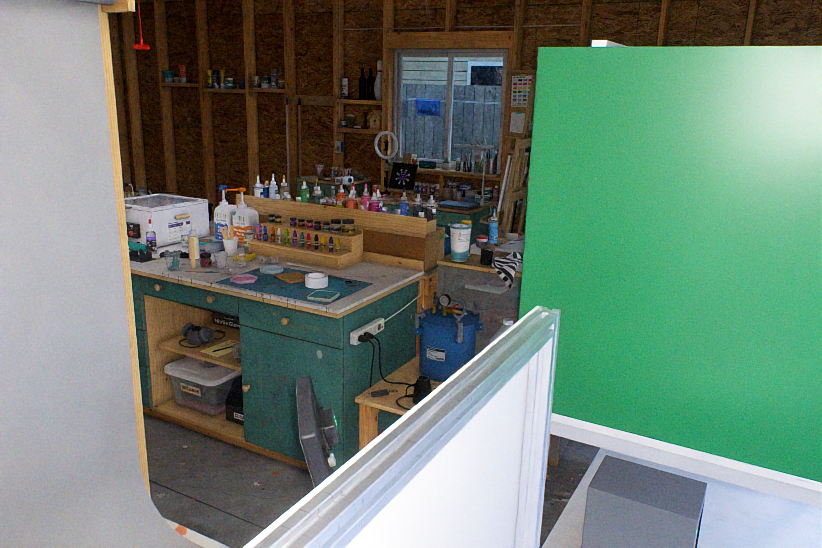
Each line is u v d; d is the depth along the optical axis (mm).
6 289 1350
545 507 2917
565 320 1829
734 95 1511
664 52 1562
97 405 1585
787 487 1655
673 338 1697
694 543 2049
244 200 3816
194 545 1680
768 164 1508
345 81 6664
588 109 1676
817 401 1565
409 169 6123
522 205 5340
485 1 5890
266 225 3555
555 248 1798
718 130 1542
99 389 1582
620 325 1757
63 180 1424
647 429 1783
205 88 7502
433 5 6129
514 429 1205
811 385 1564
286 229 3419
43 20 1334
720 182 1564
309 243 3367
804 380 1569
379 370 3092
